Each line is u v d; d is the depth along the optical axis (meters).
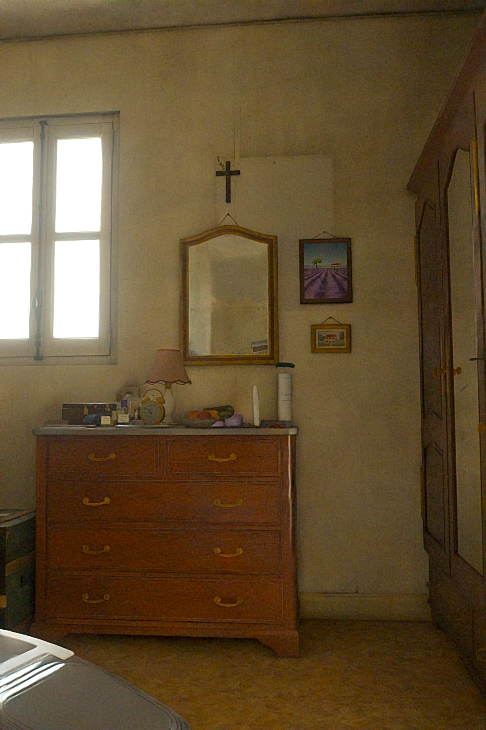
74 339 3.157
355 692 2.125
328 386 2.995
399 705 2.023
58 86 3.237
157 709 0.982
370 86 3.078
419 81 3.057
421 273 2.802
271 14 3.094
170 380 2.822
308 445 2.984
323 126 3.087
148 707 0.979
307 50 3.122
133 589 2.525
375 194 3.038
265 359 3.012
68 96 3.227
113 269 3.169
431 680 2.212
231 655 2.470
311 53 3.119
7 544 2.476
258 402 2.725
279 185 3.087
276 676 2.265
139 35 3.214
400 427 2.949
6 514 2.788
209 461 2.532
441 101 3.039
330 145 3.077
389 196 3.031
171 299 3.098
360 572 2.919
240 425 2.839
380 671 2.299
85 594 2.537
